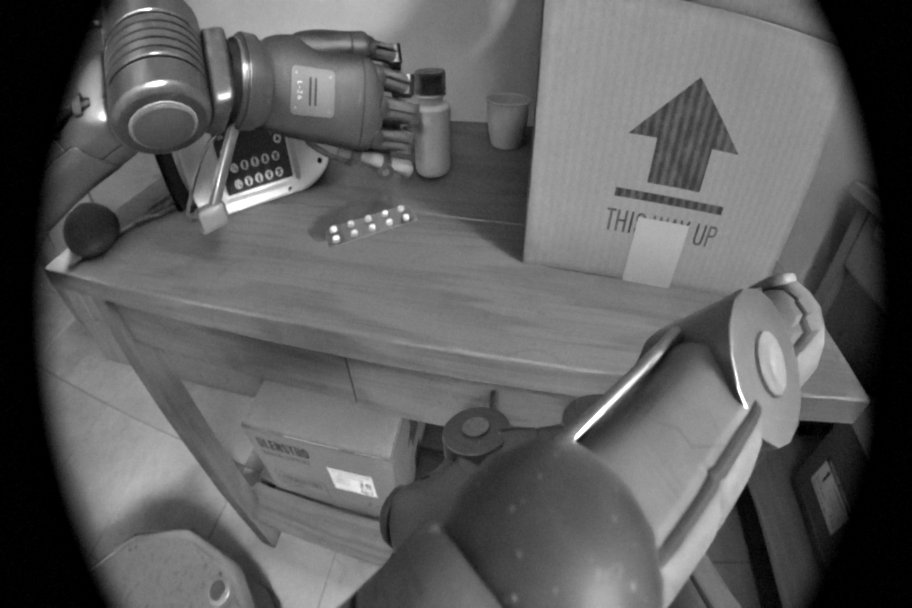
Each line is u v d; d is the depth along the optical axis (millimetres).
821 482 641
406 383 348
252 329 296
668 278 301
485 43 584
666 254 290
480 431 79
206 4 609
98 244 342
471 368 265
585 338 265
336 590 790
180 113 198
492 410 87
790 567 613
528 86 609
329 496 769
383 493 705
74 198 212
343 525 755
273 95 259
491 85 621
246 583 583
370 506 755
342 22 603
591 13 214
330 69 283
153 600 522
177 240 377
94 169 203
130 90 166
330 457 662
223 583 559
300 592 780
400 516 65
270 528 827
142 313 404
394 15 584
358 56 299
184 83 188
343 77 290
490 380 268
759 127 218
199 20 629
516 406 334
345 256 343
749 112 215
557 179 282
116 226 358
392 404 372
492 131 535
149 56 173
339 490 739
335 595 782
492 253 344
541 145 271
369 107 312
